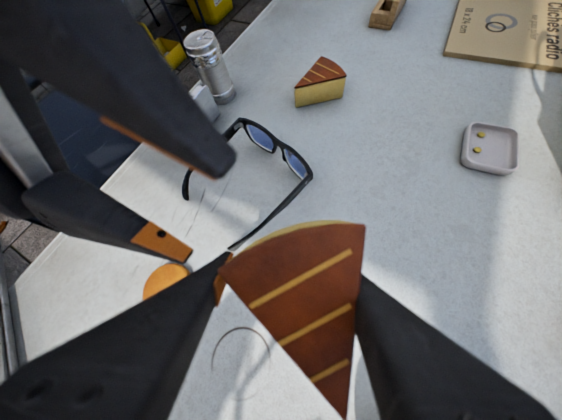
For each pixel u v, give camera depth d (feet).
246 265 0.274
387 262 0.785
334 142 1.031
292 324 0.273
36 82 1.257
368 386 0.650
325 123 1.085
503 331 0.666
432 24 1.304
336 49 1.311
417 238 0.808
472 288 0.722
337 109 1.114
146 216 0.982
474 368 0.180
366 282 0.294
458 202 0.845
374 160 0.965
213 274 0.291
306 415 0.639
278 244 0.272
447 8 1.350
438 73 1.135
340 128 1.061
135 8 6.311
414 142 0.980
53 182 0.315
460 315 0.695
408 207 0.860
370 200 0.890
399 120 1.040
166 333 0.195
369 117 1.068
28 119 0.265
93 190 0.337
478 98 1.039
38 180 0.304
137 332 0.194
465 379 0.171
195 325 0.224
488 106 1.014
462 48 1.155
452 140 0.961
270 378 0.685
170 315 0.215
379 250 0.806
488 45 1.142
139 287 0.853
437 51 1.204
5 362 0.767
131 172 1.099
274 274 0.273
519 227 0.783
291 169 0.983
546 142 0.906
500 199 0.831
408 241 0.807
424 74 1.144
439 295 0.725
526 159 0.885
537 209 0.801
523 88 1.033
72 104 1.376
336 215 0.881
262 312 0.274
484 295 0.710
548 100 0.989
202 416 0.666
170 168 1.081
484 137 0.934
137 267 0.887
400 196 0.883
